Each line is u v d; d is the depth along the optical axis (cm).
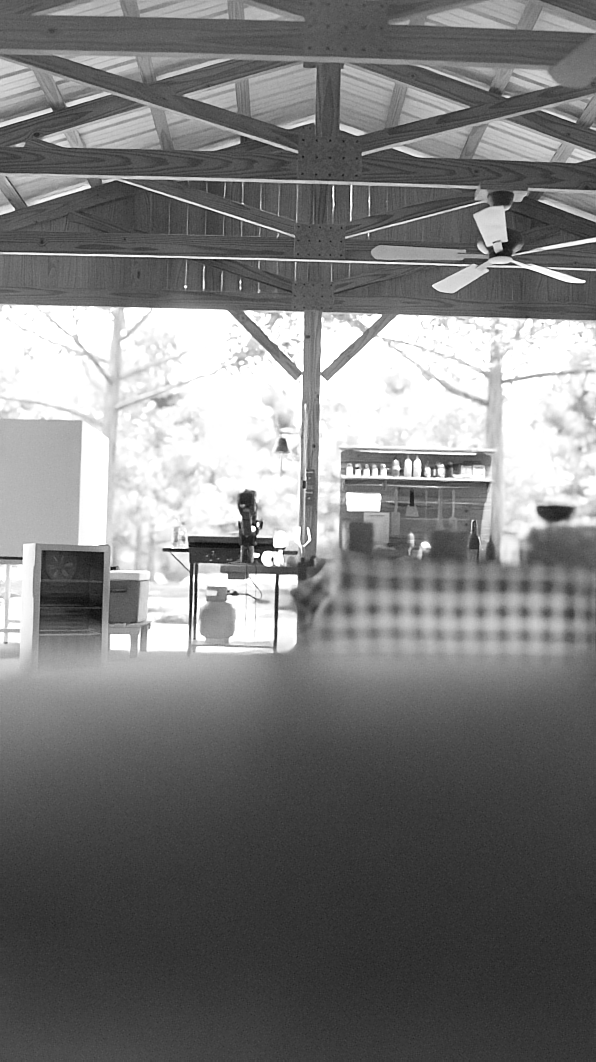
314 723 24.7
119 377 2182.1
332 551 38.3
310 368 695.4
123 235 582.2
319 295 704.3
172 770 20.9
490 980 13.5
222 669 33.4
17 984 13.8
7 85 549.0
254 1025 12.7
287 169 463.0
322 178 463.0
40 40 347.5
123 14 512.5
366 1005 13.1
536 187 464.6
